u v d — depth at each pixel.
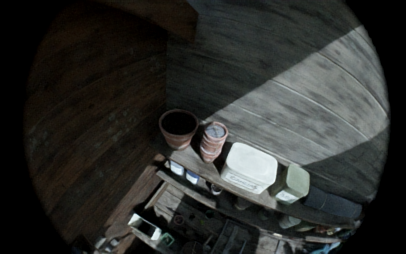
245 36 0.387
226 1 0.340
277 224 0.691
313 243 0.763
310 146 0.479
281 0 0.267
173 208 1.019
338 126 0.373
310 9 0.238
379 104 0.219
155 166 0.947
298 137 0.488
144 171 0.822
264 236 0.880
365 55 0.193
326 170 0.488
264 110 0.502
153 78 0.578
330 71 0.307
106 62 0.339
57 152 0.258
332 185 0.504
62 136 0.271
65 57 0.208
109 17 0.265
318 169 0.510
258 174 0.493
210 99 0.591
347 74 0.274
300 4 0.246
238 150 0.568
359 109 0.293
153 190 1.073
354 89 0.279
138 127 0.625
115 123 0.479
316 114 0.404
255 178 0.479
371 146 0.298
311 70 0.342
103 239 0.517
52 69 0.183
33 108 0.153
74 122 0.305
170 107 0.733
